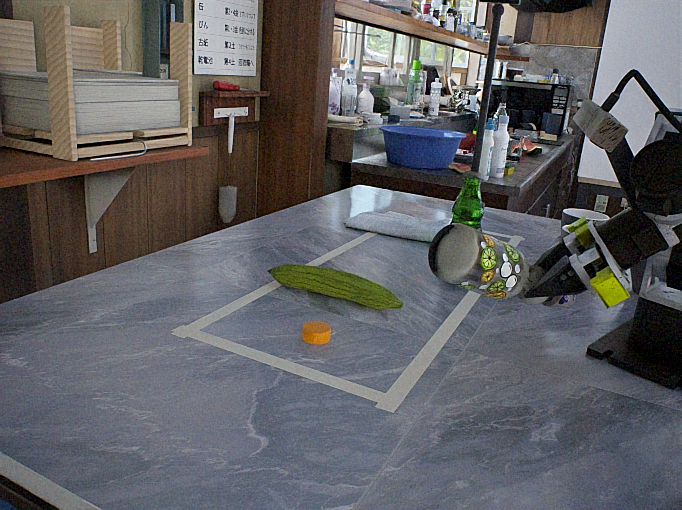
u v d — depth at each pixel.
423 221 1.130
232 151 1.911
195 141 1.732
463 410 0.530
